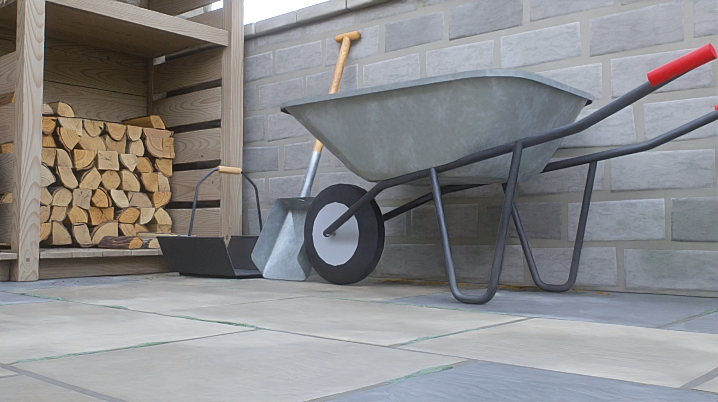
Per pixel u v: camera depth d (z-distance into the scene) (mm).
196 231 3281
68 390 812
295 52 3093
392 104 1900
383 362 986
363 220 2257
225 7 3200
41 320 1428
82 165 3047
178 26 2972
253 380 869
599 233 2165
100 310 1612
